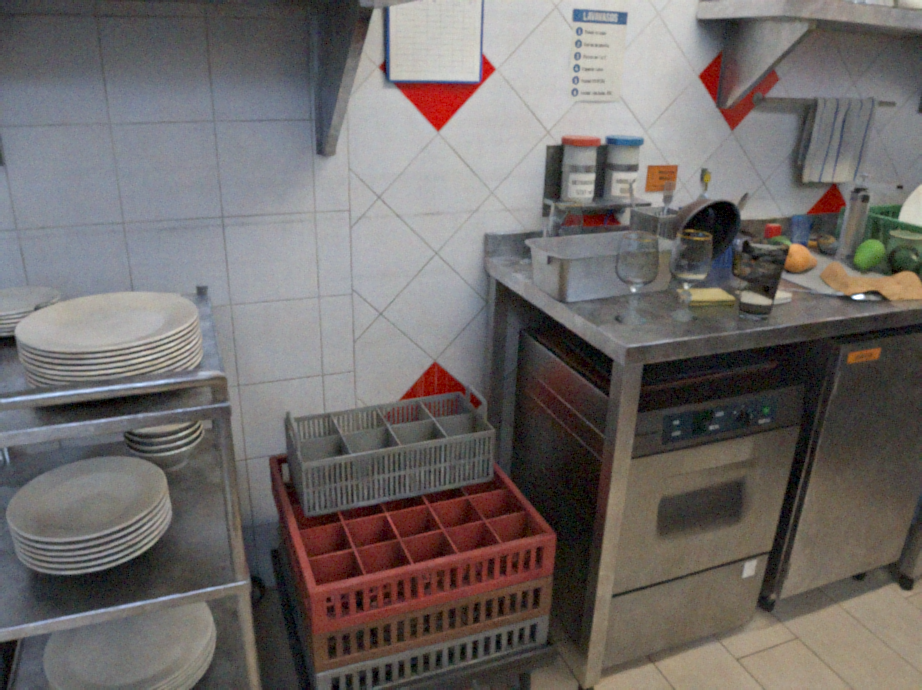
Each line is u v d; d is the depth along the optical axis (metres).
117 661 1.343
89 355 0.998
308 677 1.455
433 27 1.554
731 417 1.503
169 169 1.477
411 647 1.400
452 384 1.914
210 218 1.543
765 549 1.704
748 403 1.512
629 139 1.725
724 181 2.000
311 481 1.464
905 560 1.947
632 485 1.459
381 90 1.576
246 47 1.447
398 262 1.735
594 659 1.550
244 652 1.239
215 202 1.534
